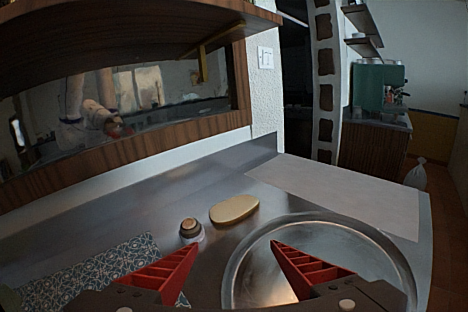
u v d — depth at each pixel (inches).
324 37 45.50
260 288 8.86
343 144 55.97
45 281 6.54
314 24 46.10
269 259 10.89
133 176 15.30
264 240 12.61
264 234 13.12
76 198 11.51
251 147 25.30
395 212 12.44
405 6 57.40
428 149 77.80
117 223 14.22
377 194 15.46
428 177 65.49
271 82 25.37
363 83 51.20
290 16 103.44
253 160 26.23
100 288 7.93
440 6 39.40
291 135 75.09
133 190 15.04
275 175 22.31
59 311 4.93
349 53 52.11
